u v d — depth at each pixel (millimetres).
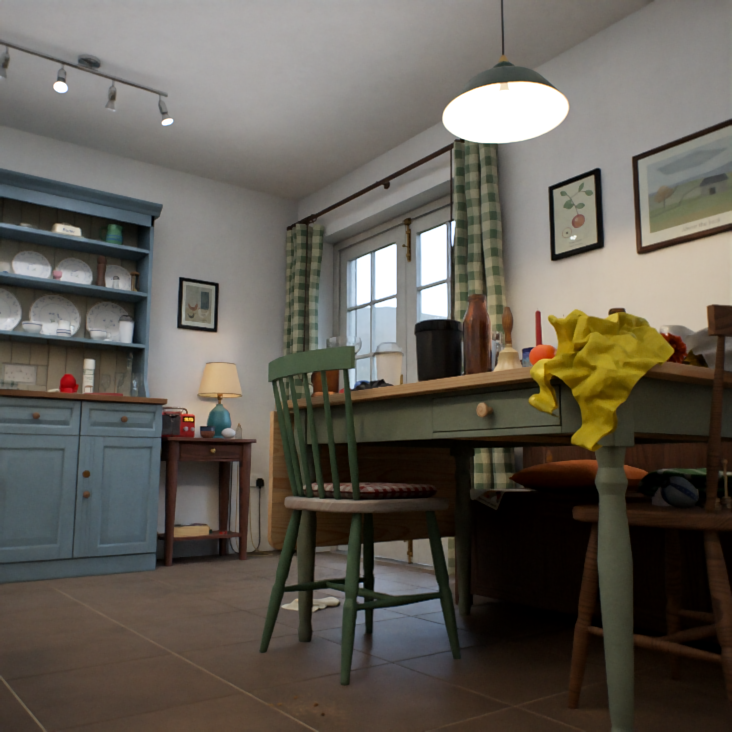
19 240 3934
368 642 2232
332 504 1942
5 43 3113
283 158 4380
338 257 4870
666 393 1523
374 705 1644
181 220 4545
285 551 2143
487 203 3363
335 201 4695
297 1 2905
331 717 1565
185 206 4572
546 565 2534
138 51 3260
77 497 3562
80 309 4097
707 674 1905
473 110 2342
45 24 3066
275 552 4558
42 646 2175
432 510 2063
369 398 1967
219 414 4315
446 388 1712
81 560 3550
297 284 4675
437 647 2173
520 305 3332
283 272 4954
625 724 1338
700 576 2082
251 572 3696
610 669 1359
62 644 2200
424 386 1774
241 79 3490
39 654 2083
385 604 1927
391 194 4209
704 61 2701
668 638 1533
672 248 2740
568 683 1818
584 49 3159
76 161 4194
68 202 3919
